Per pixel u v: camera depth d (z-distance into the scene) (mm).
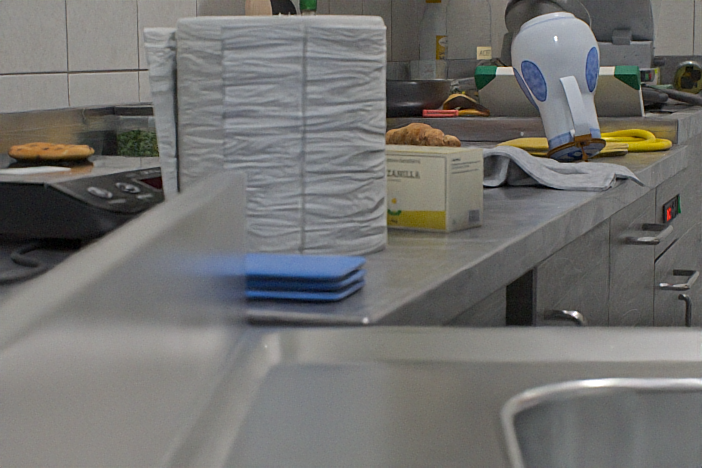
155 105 1187
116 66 2051
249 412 754
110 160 1474
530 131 2675
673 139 2589
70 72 1935
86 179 1280
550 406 800
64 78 1920
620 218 1956
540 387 805
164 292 620
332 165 1181
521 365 862
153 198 1294
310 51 1160
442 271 1127
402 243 1291
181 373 665
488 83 2729
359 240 1208
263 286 999
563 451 810
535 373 840
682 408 817
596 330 905
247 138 1169
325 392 797
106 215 1221
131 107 1974
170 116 1216
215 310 778
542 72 2129
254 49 1159
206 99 1186
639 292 2150
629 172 1944
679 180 2565
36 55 1852
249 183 1172
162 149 1193
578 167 1877
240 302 889
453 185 1360
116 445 520
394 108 2729
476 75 2717
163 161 1194
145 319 576
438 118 2732
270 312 959
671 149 2456
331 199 1184
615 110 2708
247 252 1181
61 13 1906
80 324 465
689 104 3327
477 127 2708
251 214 1174
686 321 2655
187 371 682
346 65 1176
